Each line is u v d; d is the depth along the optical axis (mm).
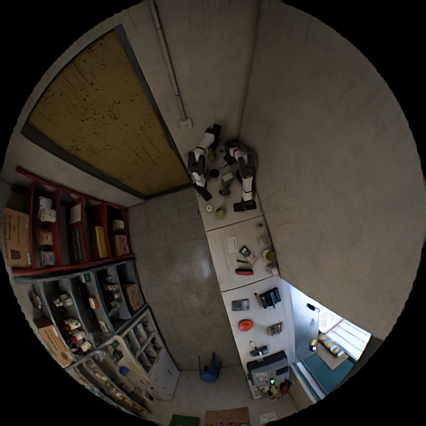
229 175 943
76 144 620
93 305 874
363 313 168
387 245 134
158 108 633
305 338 780
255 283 939
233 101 722
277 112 478
